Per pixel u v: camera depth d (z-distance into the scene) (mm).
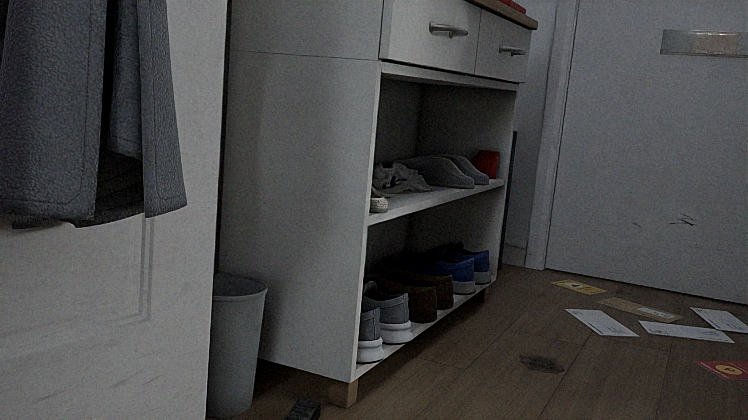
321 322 1308
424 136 2158
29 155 704
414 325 1592
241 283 1338
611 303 2205
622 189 2440
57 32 706
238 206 1358
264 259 1346
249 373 1269
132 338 1013
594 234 2495
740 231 2304
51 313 905
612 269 2483
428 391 1441
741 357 1824
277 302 1345
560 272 2564
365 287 1482
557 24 2457
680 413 1449
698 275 2370
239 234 1365
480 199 2105
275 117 1302
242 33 1312
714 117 2300
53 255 894
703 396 1548
